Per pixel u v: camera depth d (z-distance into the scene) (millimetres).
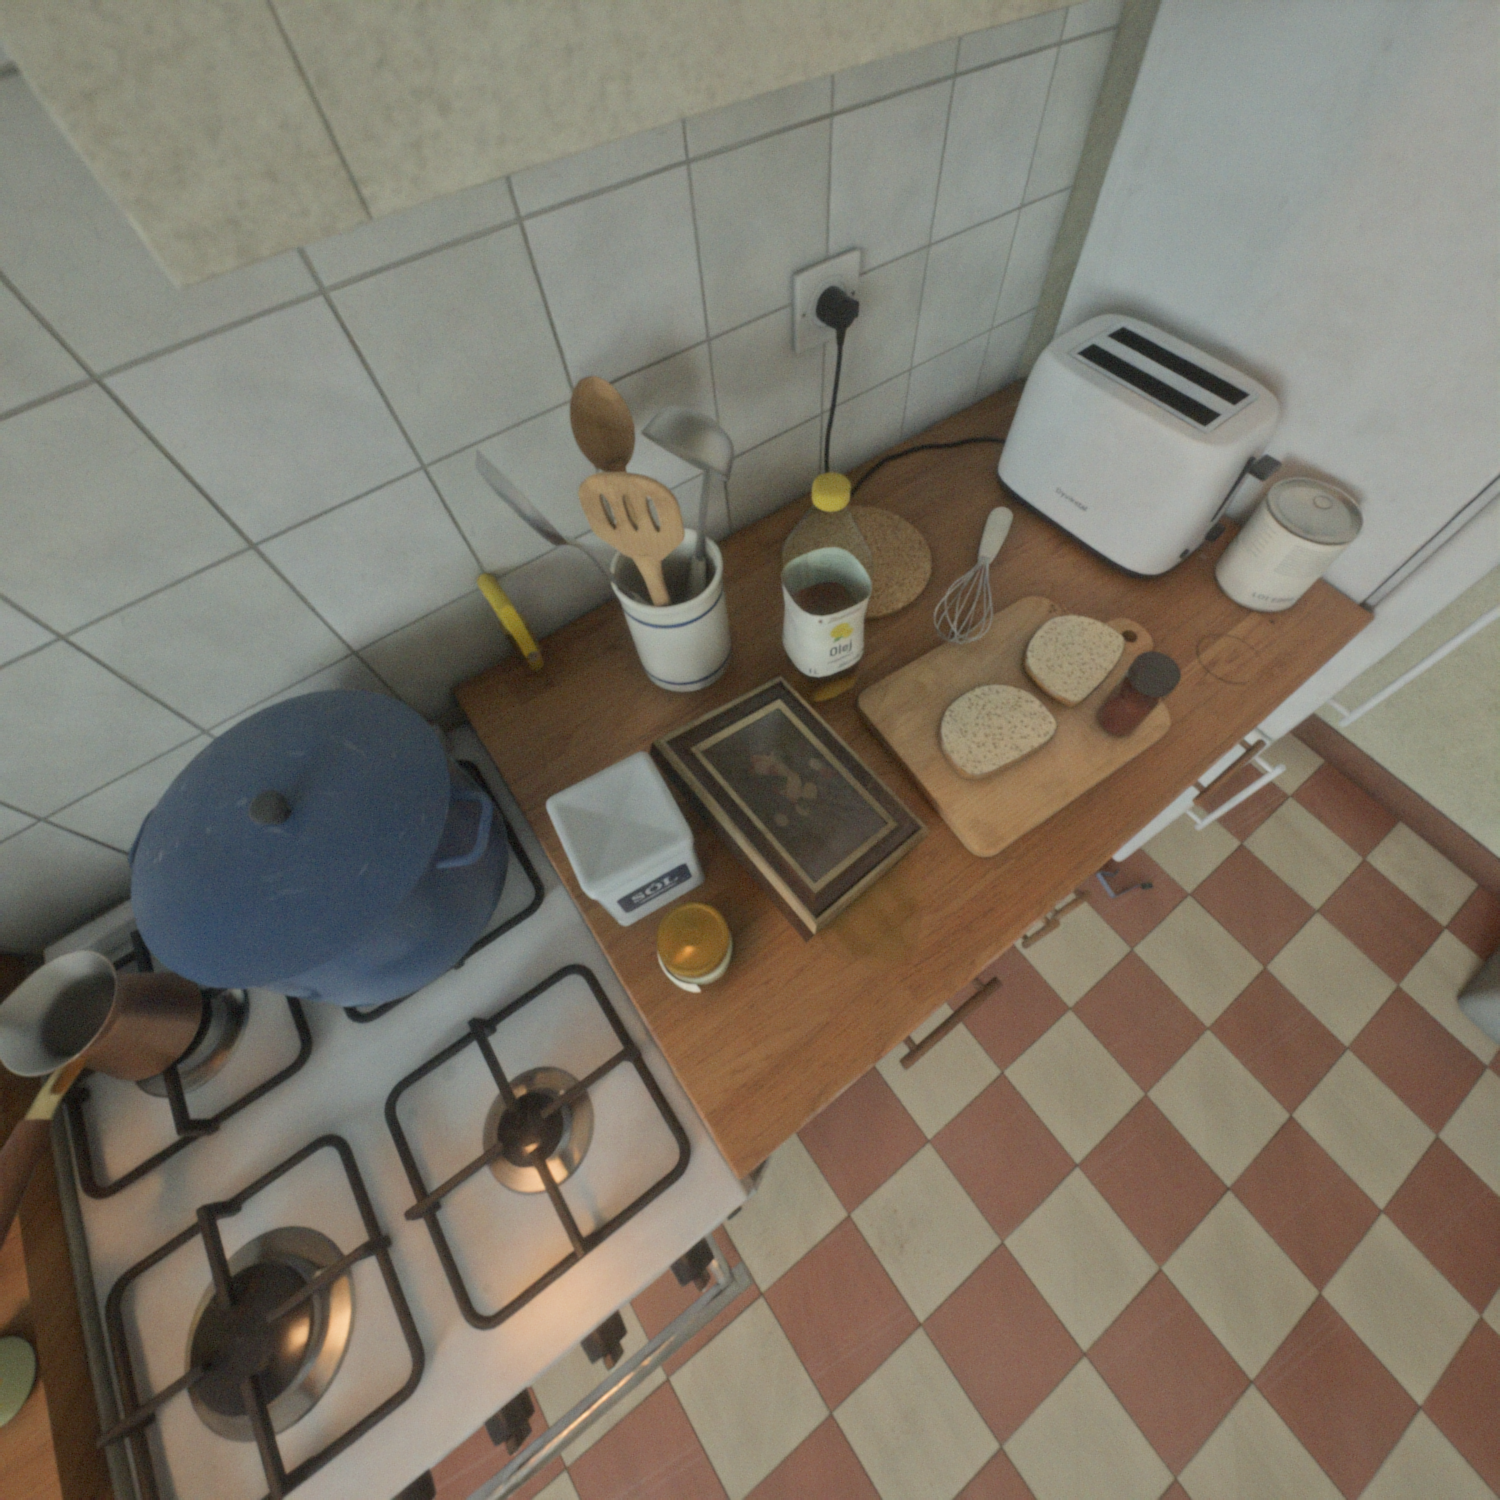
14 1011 534
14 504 429
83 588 487
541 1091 615
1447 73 522
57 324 384
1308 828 1591
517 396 588
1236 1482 1044
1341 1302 1153
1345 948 1452
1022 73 657
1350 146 596
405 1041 639
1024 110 690
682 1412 1115
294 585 585
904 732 713
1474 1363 1101
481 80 192
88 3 141
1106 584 828
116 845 655
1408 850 1556
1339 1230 1205
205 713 618
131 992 563
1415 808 1544
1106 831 670
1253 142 653
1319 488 743
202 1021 629
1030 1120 1314
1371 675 1483
